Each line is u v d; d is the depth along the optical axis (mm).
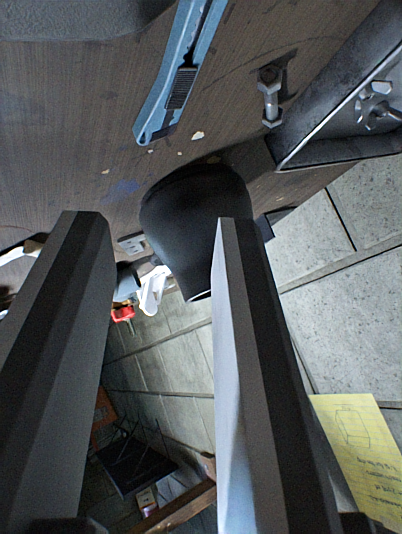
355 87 185
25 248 268
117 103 165
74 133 174
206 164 261
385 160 385
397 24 161
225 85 182
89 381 59
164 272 591
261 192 378
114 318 632
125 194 260
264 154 285
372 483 515
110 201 262
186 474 1385
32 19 55
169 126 183
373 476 510
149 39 138
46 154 181
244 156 274
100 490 2764
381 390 464
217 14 128
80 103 156
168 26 135
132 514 2798
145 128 177
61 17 57
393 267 407
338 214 461
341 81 192
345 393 522
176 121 181
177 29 132
